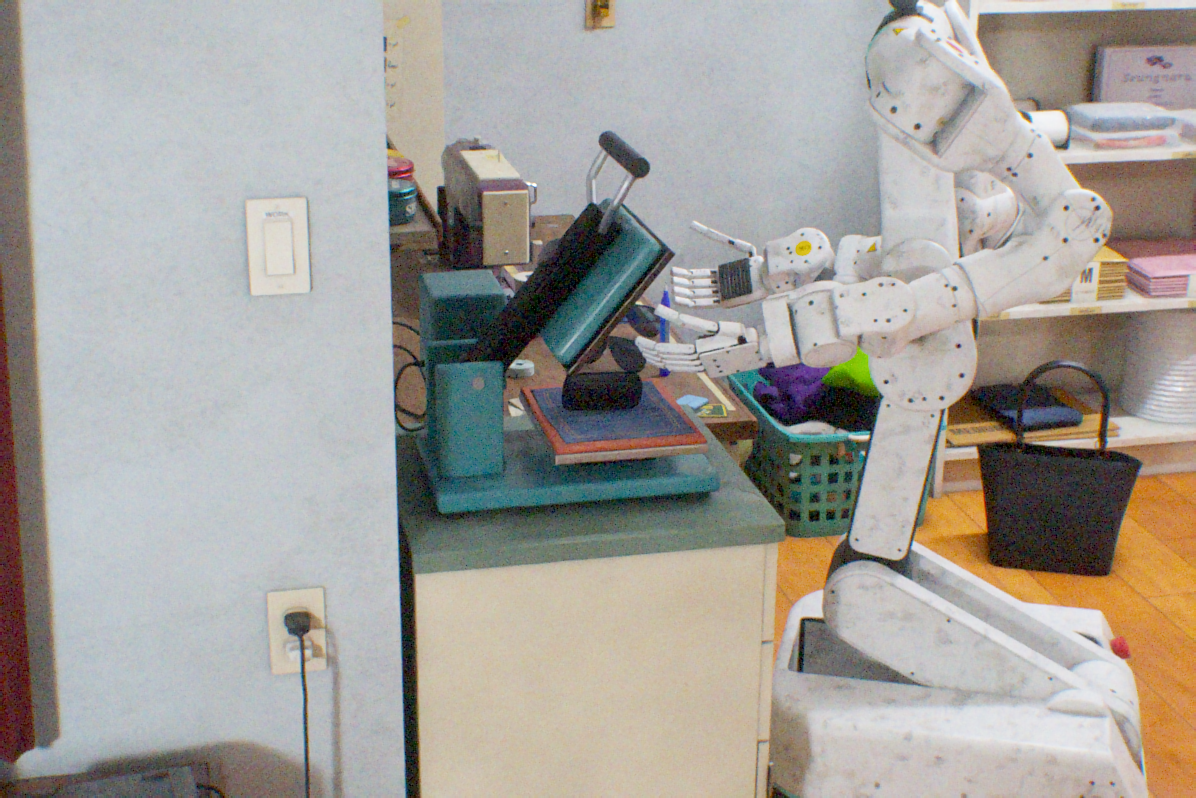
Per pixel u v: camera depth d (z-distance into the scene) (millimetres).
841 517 4448
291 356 2213
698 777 2573
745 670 2533
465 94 4420
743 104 4586
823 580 4160
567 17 4416
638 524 2454
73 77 2052
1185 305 4600
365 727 2398
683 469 2533
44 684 2278
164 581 2270
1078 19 4672
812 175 4689
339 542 2306
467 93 4421
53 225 2100
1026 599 4077
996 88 2424
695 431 2506
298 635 2272
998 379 4958
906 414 2821
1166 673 3758
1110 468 4156
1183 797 3316
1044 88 4712
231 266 2162
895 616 2889
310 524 2289
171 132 2096
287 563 2299
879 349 2509
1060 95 4729
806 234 3165
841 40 4589
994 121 2439
